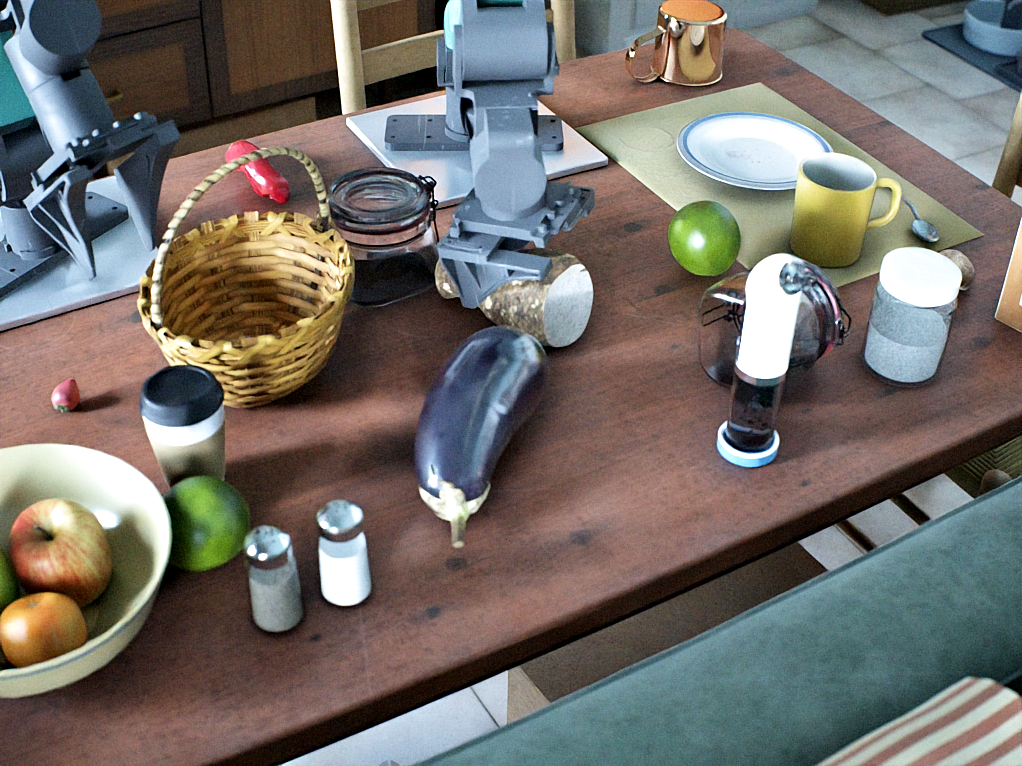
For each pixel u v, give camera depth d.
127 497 0.985
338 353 1.212
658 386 1.180
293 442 1.117
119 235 1.344
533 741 0.834
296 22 2.793
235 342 1.209
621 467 1.098
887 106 3.258
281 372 1.099
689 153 1.464
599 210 1.408
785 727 0.836
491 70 1.044
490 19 1.033
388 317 1.255
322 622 0.965
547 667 1.554
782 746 0.826
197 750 0.873
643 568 1.010
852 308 1.278
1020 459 1.559
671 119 1.567
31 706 0.896
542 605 0.981
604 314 1.263
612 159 1.494
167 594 0.982
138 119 1.044
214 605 0.975
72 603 0.908
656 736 0.833
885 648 0.888
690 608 1.627
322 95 3.242
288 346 1.072
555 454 1.110
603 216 1.399
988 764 0.702
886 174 1.479
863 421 1.147
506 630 0.962
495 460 1.046
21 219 1.265
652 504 1.065
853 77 3.383
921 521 1.655
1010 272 1.232
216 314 1.215
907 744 0.723
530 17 1.035
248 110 2.925
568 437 1.126
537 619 0.970
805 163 1.312
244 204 1.411
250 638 0.951
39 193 1.036
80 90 1.028
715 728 0.837
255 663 0.933
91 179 2.927
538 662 1.560
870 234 1.378
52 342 1.221
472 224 1.150
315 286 1.200
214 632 0.954
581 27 3.432
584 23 3.414
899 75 3.405
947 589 0.929
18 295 1.261
